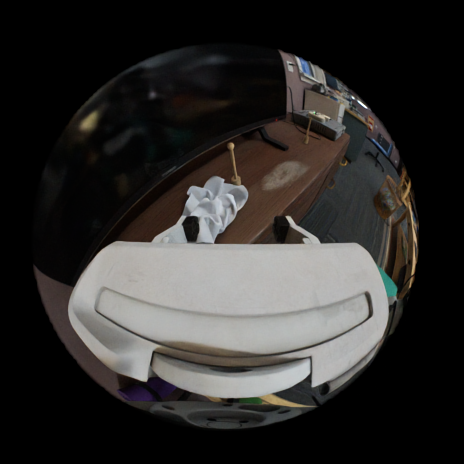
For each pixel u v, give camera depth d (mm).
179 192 311
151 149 187
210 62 76
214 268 56
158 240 86
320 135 357
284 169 287
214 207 231
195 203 249
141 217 305
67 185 91
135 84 57
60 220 104
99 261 58
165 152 212
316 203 837
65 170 70
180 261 60
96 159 118
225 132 259
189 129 204
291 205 261
